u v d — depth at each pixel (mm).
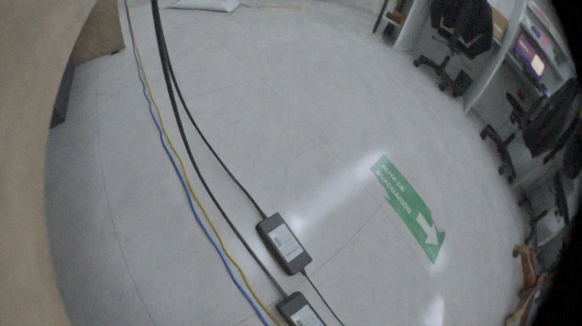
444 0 698
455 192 444
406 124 622
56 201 294
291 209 374
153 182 371
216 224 339
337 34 1157
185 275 275
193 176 393
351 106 618
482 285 204
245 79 623
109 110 474
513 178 500
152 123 464
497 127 897
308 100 598
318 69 745
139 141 426
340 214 376
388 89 771
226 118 503
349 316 242
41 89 62
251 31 915
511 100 460
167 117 482
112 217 310
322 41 985
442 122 719
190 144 440
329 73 740
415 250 323
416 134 596
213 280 277
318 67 756
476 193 452
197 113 503
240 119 507
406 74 993
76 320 164
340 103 617
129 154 401
